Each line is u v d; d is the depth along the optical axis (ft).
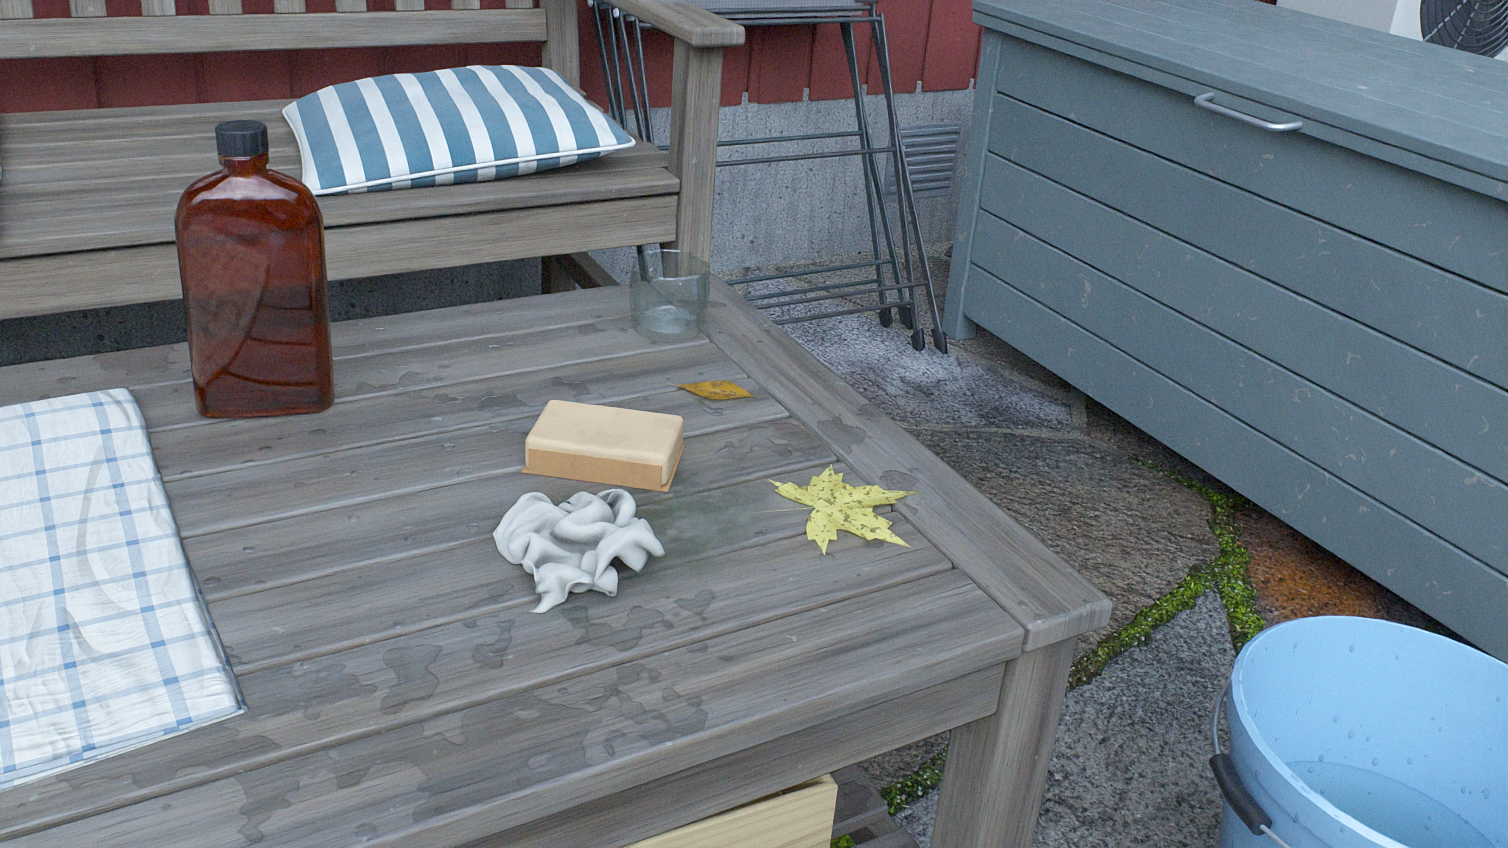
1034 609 2.488
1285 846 3.039
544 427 2.821
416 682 2.164
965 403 6.567
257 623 2.273
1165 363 5.869
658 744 2.073
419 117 4.999
